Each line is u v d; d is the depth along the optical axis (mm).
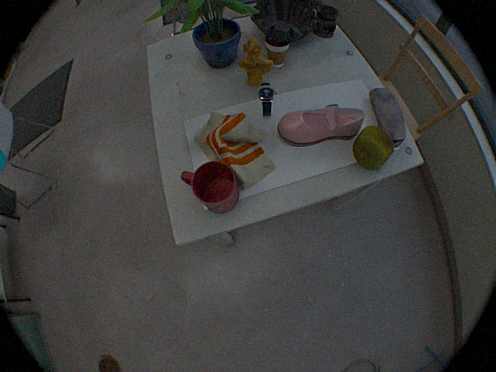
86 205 1333
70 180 1390
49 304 1163
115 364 1056
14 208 1367
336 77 598
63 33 2028
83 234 1285
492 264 670
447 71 809
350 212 1231
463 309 892
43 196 1379
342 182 521
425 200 1211
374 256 1159
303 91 587
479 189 761
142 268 1217
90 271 1222
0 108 834
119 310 1156
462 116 767
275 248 1210
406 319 1036
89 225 1298
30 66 1942
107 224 1293
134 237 1264
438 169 1083
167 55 656
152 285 1191
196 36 555
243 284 1172
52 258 1252
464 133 790
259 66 525
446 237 1098
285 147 549
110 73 1624
